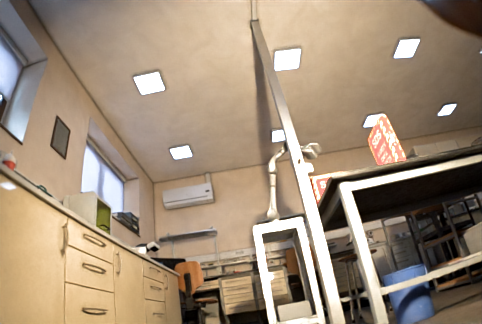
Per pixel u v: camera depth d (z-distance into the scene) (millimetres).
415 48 3192
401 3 2641
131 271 2073
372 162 5151
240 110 3903
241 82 3445
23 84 2215
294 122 4328
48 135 2262
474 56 3430
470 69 3678
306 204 1806
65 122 2575
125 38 2623
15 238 974
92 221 2122
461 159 1466
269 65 2388
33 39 2128
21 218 1035
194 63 3073
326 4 2616
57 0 2099
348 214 1379
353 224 1348
